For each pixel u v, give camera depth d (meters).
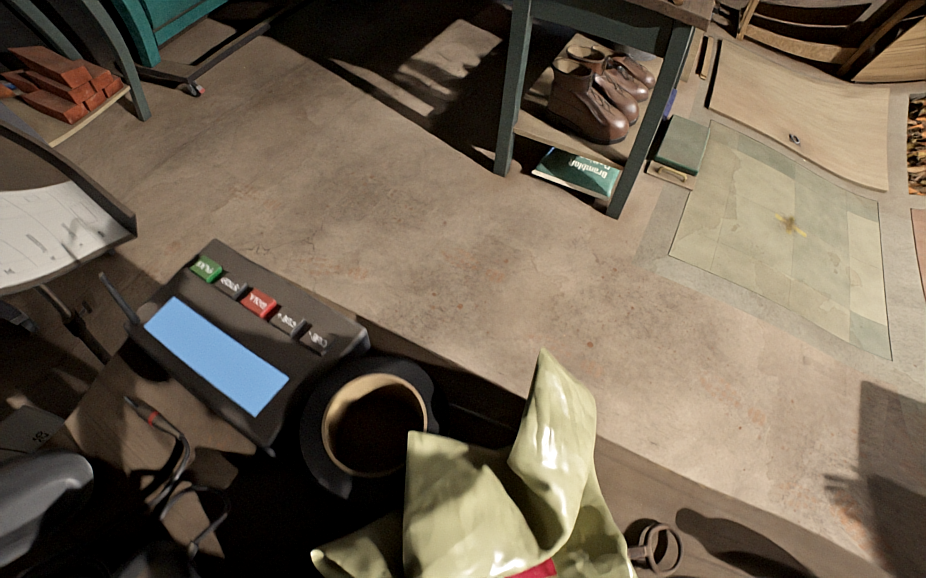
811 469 1.214
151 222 1.683
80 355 1.367
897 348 1.451
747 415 1.323
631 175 1.571
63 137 1.676
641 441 1.282
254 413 0.387
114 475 0.384
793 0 3.178
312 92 2.135
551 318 1.494
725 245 1.684
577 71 1.581
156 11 1.899
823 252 1.692
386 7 2.624
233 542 0.365
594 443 0.387
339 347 0.423
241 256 0.478
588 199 1.793
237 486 0.392
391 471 0.357
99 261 1.580
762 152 2.011
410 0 2.681
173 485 0.381
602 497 0.380
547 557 0.334
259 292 0.448
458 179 1.838
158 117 2.050
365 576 0.289
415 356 0.464
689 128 1.995
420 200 1.771
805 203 1.844
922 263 1.677
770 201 1.830
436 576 0.296
